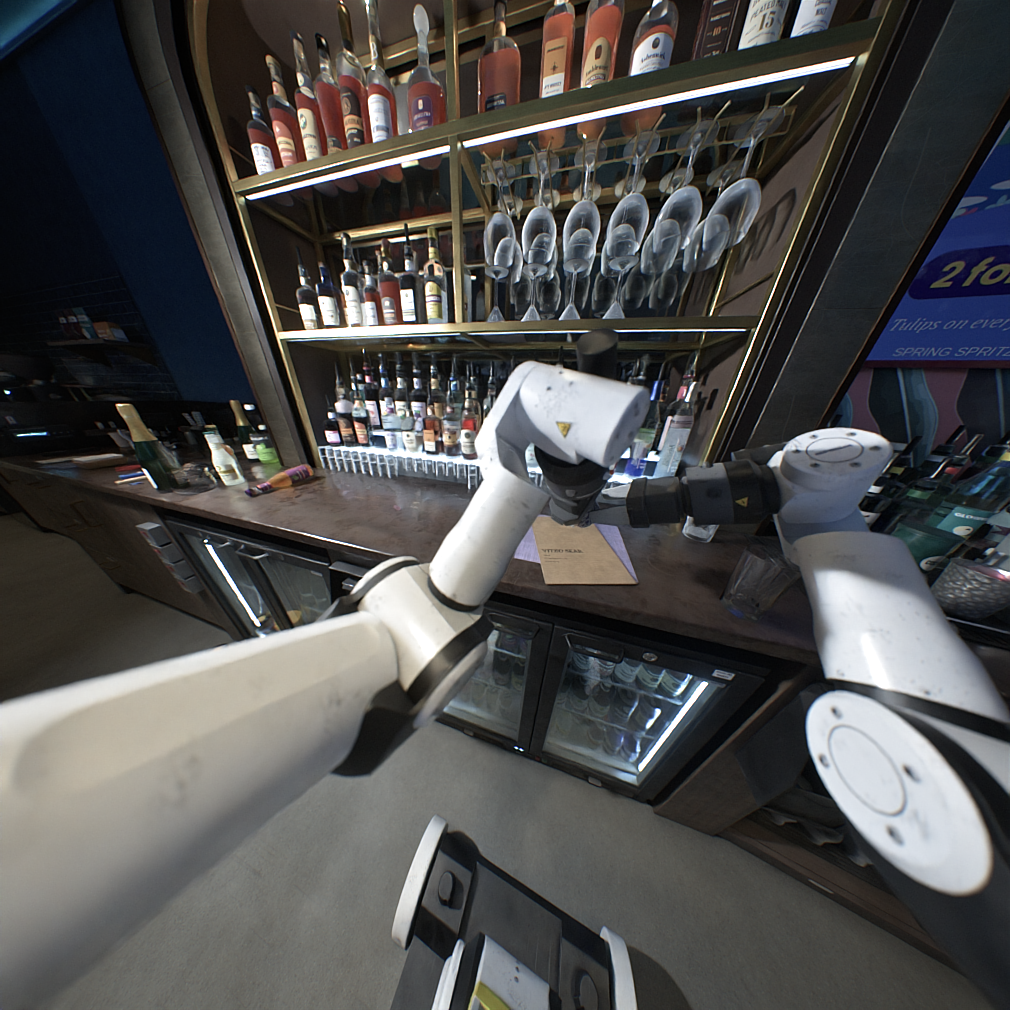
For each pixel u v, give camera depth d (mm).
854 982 566
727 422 647
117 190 1180
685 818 756
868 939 614
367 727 139
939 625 157
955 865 99
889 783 121
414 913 550
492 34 648
